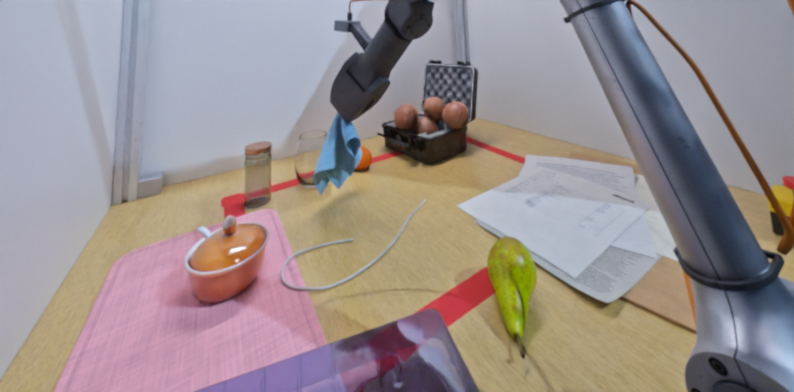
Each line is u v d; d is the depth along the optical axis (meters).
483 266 0.407
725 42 0.600
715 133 0.609
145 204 0.603
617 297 0.343
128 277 0.407
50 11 0.357
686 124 0.215
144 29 0.659
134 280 0.401
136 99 0.640
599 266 0.394
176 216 0.556
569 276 0.380
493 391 0.264
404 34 0.500
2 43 0.277
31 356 0.309
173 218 0.550
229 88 0.769
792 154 0.528
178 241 0.478
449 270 0.403
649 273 0.380
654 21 0.251
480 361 0.288
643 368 0.277
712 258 0.191
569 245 0.434
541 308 0.342
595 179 0.625
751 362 0.159
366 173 0.707
